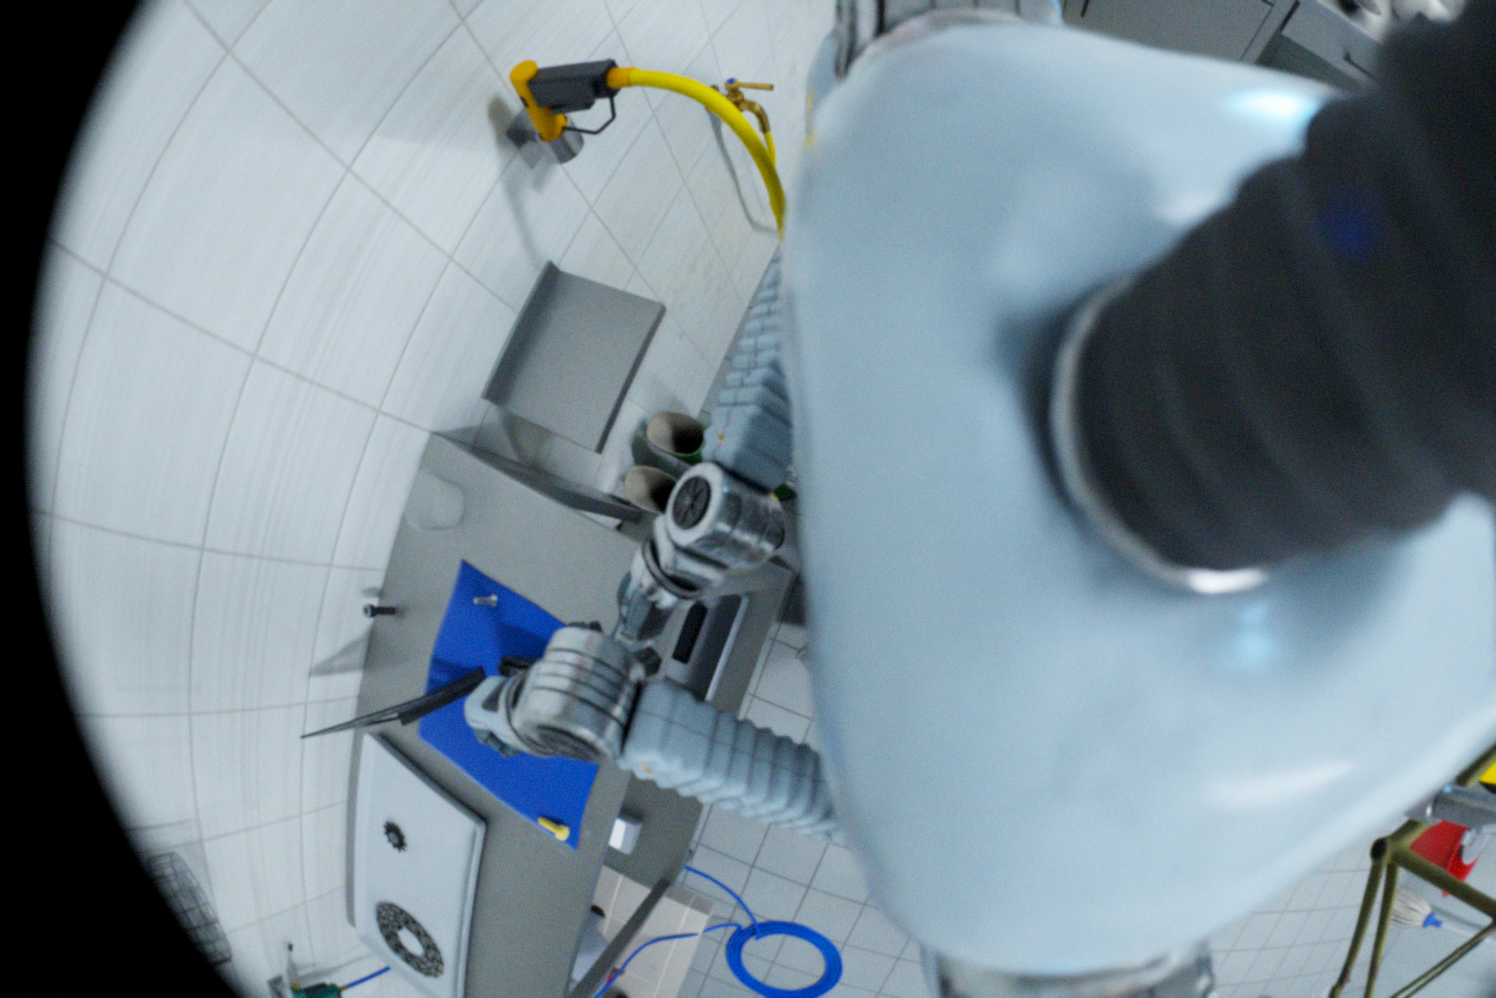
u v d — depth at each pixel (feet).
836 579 0.434
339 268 1.318
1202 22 3.659
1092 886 0.299
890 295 0.420
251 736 1.073
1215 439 0.248
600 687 0.969
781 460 1.472
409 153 1.424
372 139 1.242
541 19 1.690
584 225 2.620
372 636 1.807
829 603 0.443
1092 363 0.379
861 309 0.435
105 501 0.506
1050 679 0.329
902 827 0.363
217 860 0.678
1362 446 0.175
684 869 4.112
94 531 0.454
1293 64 4.830
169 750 0.627
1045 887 0.307
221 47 0.529
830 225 0.474
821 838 1.197
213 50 0.508
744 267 4.901
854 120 0.491
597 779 1.713
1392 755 0.287
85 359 0.397
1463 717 0.288
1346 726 0.291
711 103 1.499
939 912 0.350
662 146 2.983
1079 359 0.390
